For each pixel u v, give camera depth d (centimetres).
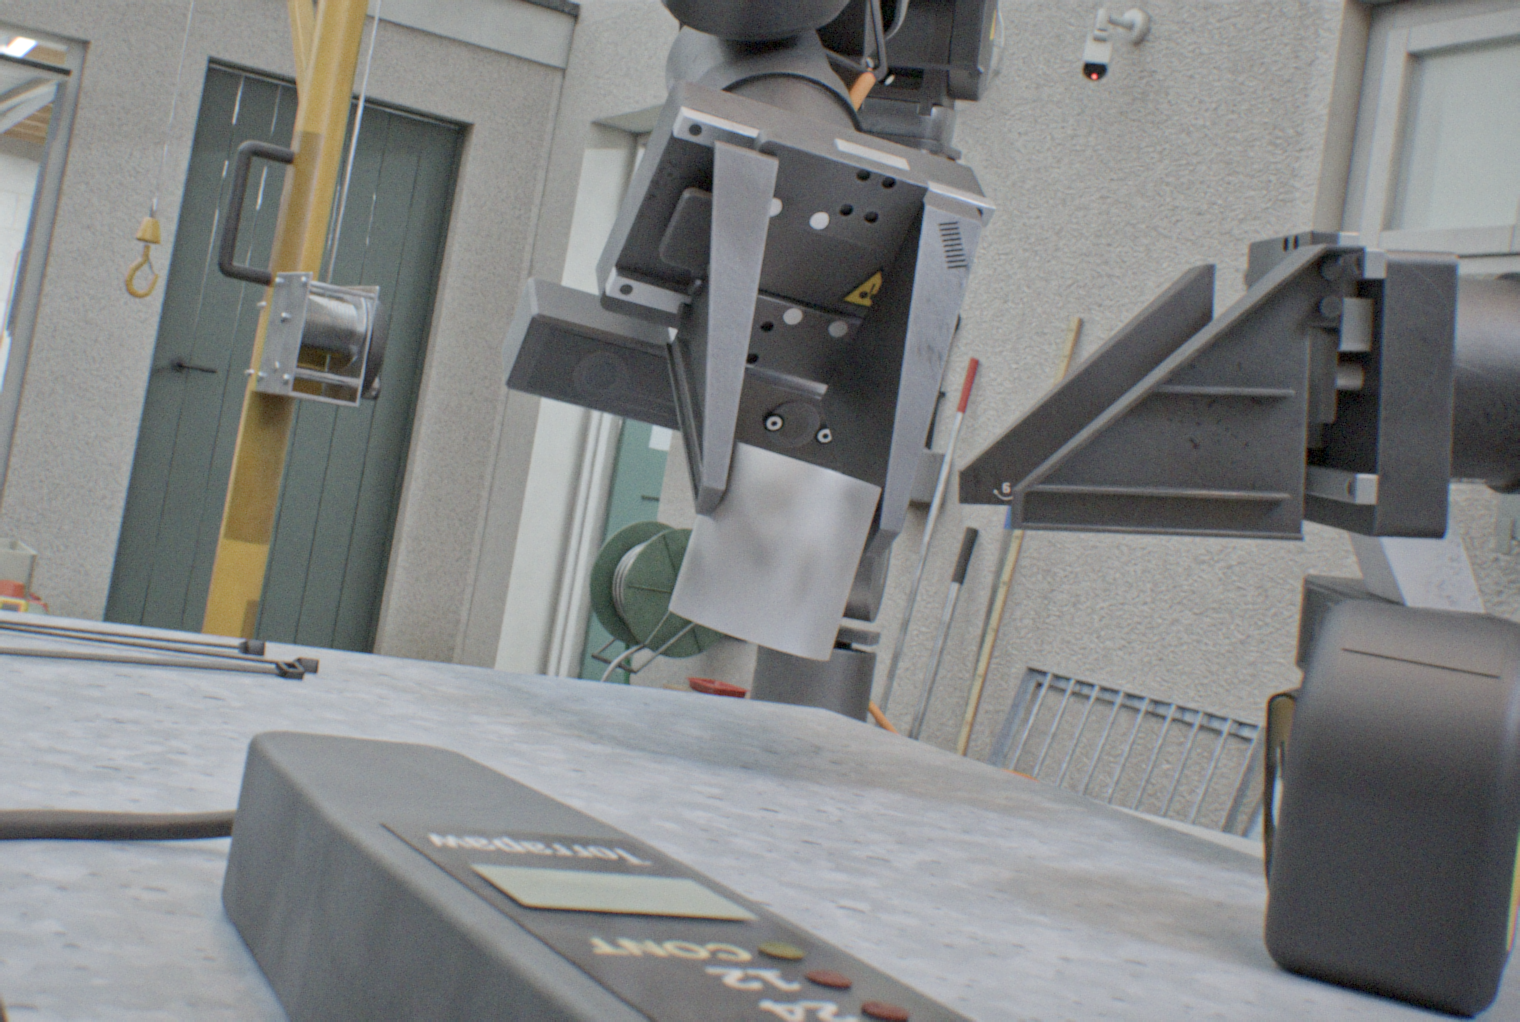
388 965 20.3
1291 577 341.5
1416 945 35.0
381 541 672.6
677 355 56.7
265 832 25.7
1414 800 35.1
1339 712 36.1
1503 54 331.8
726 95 55.7
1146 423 47.8
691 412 52.9
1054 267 417.6
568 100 681.9
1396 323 47.0
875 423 54.0
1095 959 34.7
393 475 674.2
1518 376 49.2
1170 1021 30.8
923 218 54.3
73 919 25.8
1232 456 47.8
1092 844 49.0
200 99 639.6
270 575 655.1
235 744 41.9
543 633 656.9
